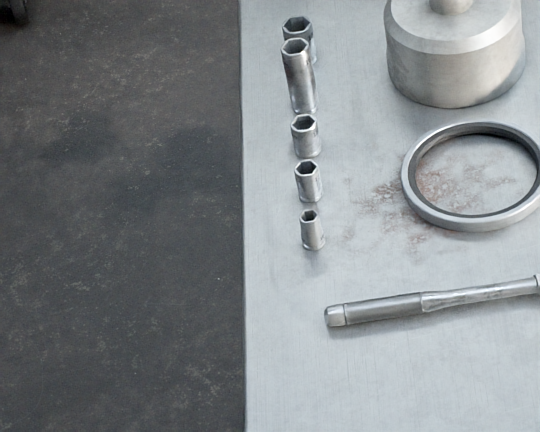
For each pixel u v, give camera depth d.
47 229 2.395
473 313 1.031
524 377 0.987
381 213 1.111
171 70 2.623
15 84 2.664
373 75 1.220
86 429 2.103
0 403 2.160
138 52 2.672
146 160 2.471
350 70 1.228
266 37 1.275
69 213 2.412
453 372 0.999
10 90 2.655
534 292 1.027
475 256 1.067
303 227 1.081
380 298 1.035
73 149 2.519
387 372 1.008
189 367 2.152
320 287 1.070
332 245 1.096
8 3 2.739
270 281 1.081
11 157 2.529
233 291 2.241
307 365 1.023
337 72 1.229
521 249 1.065
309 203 1.130
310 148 1.156
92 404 2.133
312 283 1.074
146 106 2.566
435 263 1.069
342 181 1.140
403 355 1.016
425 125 1.169
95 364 2.183
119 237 2.357
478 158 1.135
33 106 2.614
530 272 1.049
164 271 2.291
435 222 1.091
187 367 2.153
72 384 2.164
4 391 2.175
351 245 1.093
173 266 2.295
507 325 1.019
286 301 1.066
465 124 1.148
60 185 2.462
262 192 1.146
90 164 2.486
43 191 2.458
